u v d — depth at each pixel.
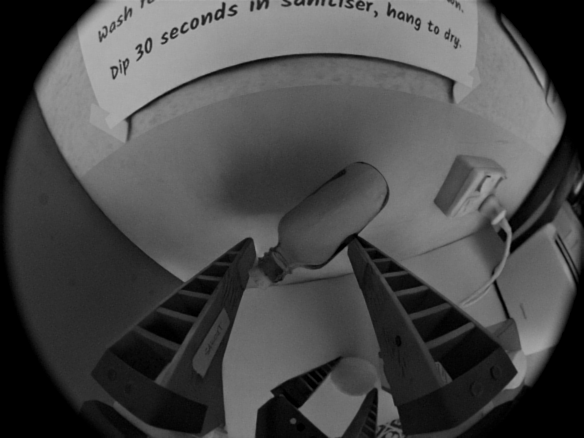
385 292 0.054
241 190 0.134
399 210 0.178
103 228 0.117
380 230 0.204
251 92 0.080
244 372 0.190
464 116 0.085
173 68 0.053
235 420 0.125
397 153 0.119
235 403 0.149
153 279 0.191
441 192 0.155
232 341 0.228
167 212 0.140
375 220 0.186
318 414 0.134
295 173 0.128
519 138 0.080
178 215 0.145
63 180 0.059
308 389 0.113
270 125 0.097
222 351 0.050
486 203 0.124
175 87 0.062
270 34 0.051
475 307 0.182
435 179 0.144
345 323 0.236
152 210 0.134
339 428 0.111
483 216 0.239
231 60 0.059
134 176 0.103
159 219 0.145
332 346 0.213
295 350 0.215
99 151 0.074
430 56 0.052
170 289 0.224
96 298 0.086
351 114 0.095
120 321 0.107
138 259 0.170
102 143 0.071
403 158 0.123
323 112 0.094
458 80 0.058
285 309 0.266
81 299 0.065
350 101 0.088
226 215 0.154
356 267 0.089
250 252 0.100
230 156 0.110
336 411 0.134
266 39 0.053
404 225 0.204
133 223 0.143
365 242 0.093
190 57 0.052
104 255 0.113
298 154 0.116
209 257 0.209
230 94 0.078
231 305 0.067
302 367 0.194
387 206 0.170
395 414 0.106
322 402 0.149
